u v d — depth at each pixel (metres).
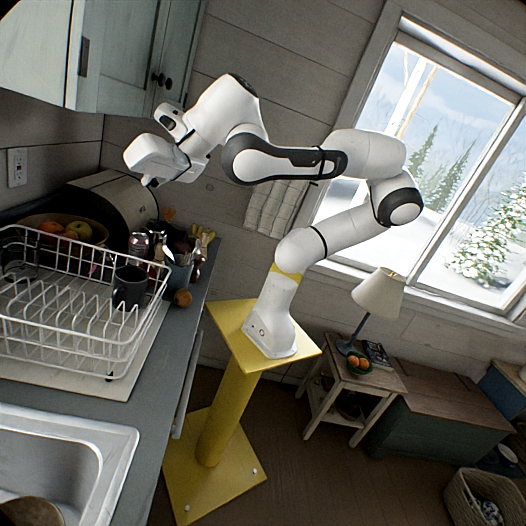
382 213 0.667
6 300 0.626
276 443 1.520
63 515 0.495
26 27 0.407
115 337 0.619
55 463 0.463
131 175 1.228
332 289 1.611
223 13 1.034
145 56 0.674
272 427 1.597
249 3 1.025
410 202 0.623
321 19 1.058
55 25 0.409
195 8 0.925
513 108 1.323
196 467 1.269
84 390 0.515
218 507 1.172
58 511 0.454
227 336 0.912
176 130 0.547
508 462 1.916
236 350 0.870
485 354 1.916
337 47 1.101
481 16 1.071
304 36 1.079
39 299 0.663
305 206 1.368
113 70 0.554
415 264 1.679
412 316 1.731
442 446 1.634
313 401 1.614
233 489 1.243
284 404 1.768
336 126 1.214
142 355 0.629
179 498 1.145
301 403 1.821
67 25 0.411
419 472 1.666
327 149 0.548
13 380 0.491
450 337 1.828
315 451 1.557
